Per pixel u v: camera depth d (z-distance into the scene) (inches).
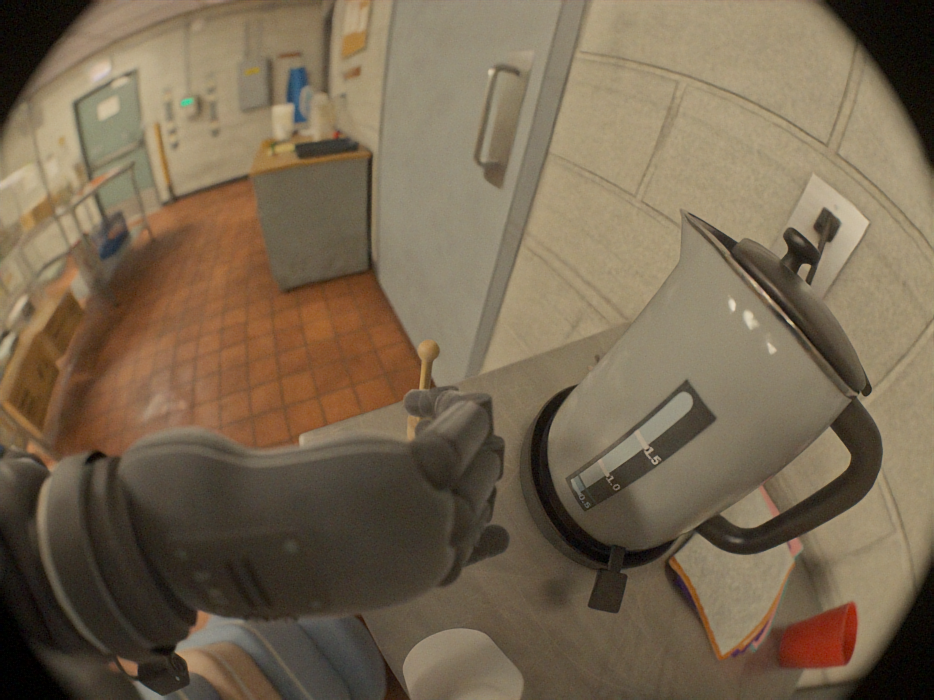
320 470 2.62
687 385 4.27
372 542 2.64
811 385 2.40
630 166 13.00
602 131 13.39
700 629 5.66
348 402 47.90
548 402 10.38
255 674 10.29
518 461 9.74
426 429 3.76
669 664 4.97
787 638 3.84
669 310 4.93
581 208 17.28
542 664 5.45
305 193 48.97
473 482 4.08
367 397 49.13
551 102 15.12
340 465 2.71
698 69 6.68
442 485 3.20
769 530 4.45
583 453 6.87
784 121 4.68
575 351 13.65
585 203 16.84
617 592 5.72
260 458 2.56
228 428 40.27
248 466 2.40
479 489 4.03
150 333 48.27
